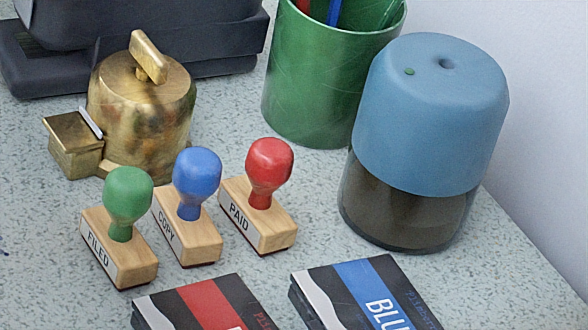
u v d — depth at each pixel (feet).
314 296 2.895
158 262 2.871
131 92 3.060
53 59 3.281
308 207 3.195
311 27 3.190
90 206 3.038
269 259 3.040
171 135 3.096
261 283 2.979
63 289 2.837
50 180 3.070
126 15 3.227
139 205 2.816
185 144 3.182
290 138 3.348
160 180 3.129
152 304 2.776
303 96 3.281
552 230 3.297
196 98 3.401
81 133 3.077
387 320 2.889
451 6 3.494
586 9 3.131
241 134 3.337
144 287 2.894
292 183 3.245
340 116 3.311
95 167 3.098
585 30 3.140
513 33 3.328
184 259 2.934
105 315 2.810
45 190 3.043
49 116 3.095
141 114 3.038
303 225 3.146
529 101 3.310
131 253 2.864
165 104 3.058
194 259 2.944
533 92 3.296
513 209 3.397
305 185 3.250
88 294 2.843
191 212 2.966
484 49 3.415
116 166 3.098
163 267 2.950
